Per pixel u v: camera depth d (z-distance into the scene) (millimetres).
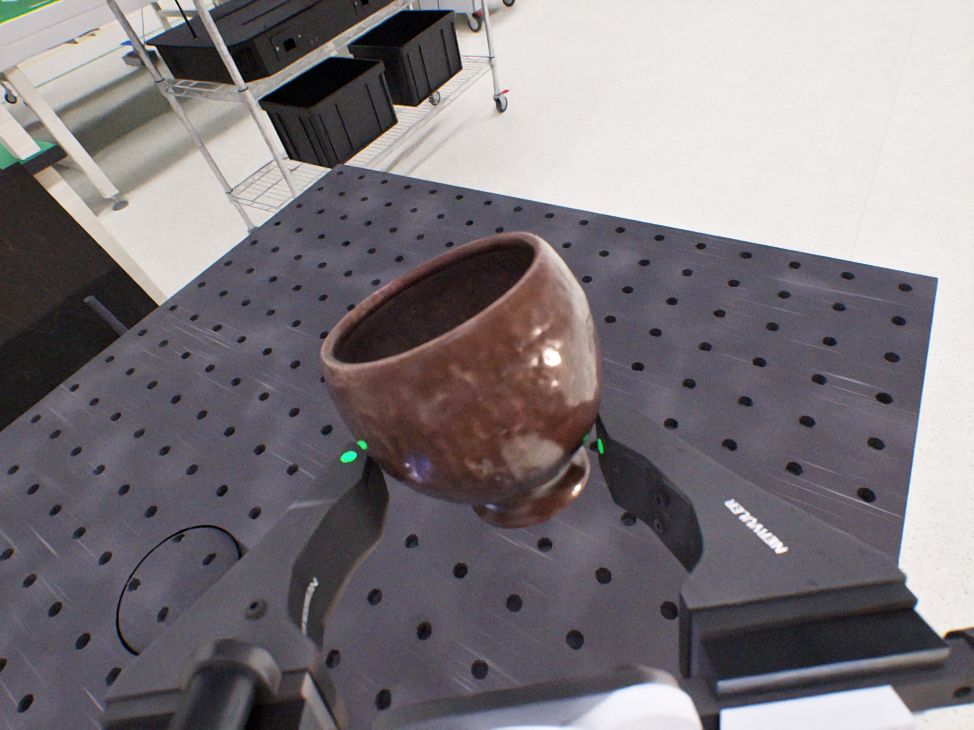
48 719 387
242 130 2967
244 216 1998
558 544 407
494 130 2444
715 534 112
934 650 87
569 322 133
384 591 406
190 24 1608
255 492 487
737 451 432
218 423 551
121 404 595
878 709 85
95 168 2438
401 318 188
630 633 359
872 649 88
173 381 606
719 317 544
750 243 591
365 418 132
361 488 152
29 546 490
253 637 108
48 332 865
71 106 3817
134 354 650
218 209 2401
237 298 690
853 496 393
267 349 617
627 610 369
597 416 164
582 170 2092
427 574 409
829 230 1628
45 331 862
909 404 433
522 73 2817
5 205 788
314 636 127
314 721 98
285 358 599
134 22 5311
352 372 129
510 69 2881
